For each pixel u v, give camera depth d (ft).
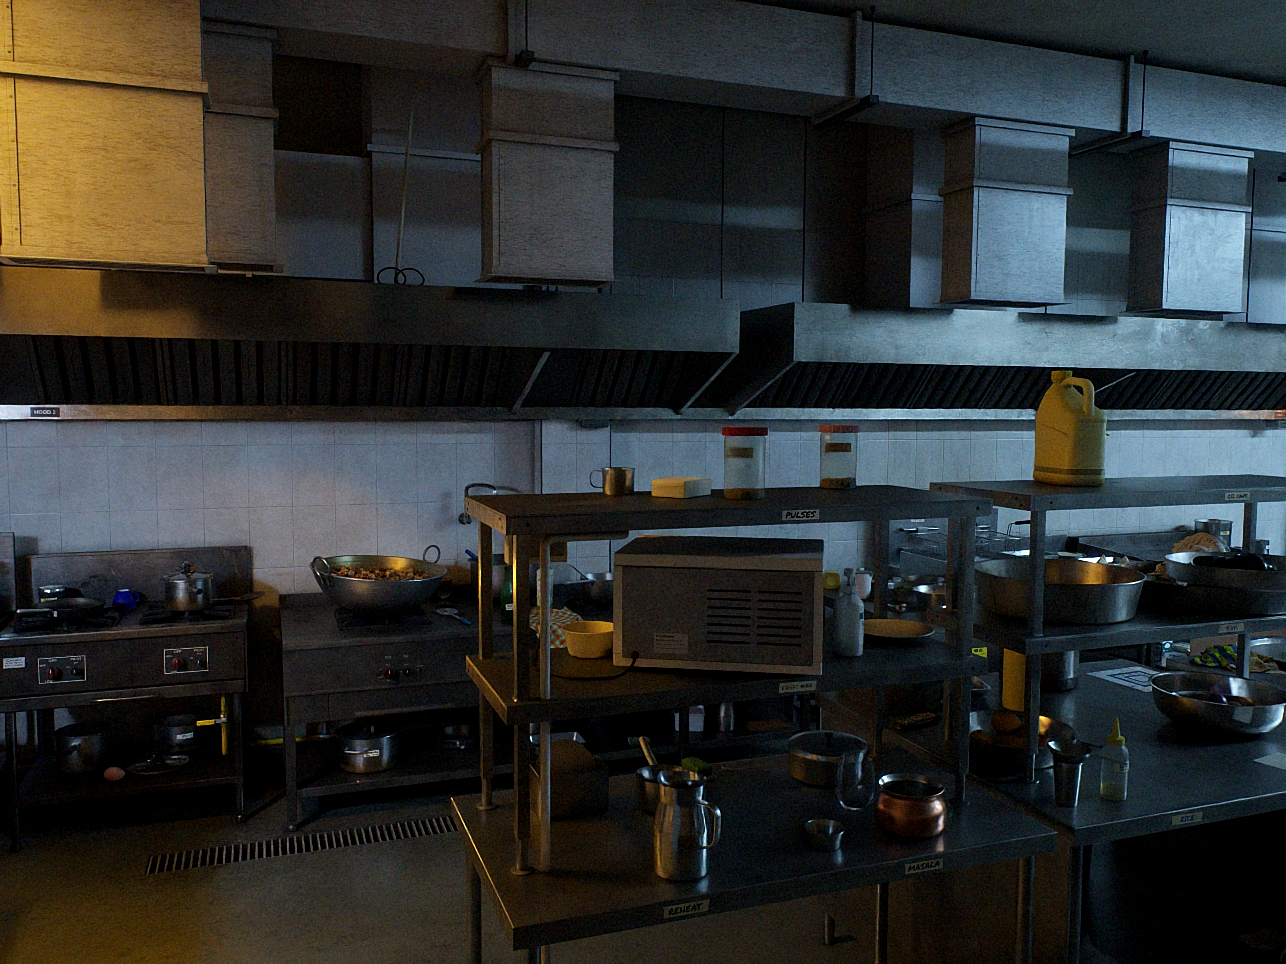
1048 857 8.064
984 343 17.487
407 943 11.436
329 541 16.895
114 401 15.090
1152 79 15.977
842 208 19.778
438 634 14.832
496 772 15.430
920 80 14.522
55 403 14.782
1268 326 19.772
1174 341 18.969
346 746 15.035
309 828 14.482
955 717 8.188
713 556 7.442
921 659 8.026
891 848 7.375
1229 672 11.785
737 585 7.414
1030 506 8.354
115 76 9.610
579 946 11.396
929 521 20.528
